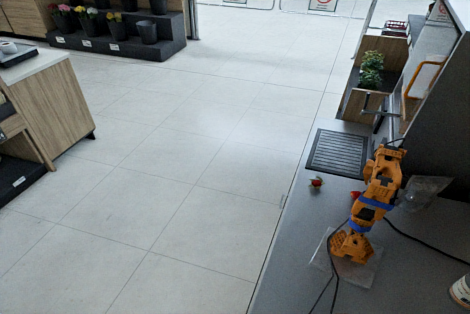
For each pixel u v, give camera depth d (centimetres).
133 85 336.8
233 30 485.4
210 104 307.1
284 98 318.3
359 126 160.6
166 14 387.2
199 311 152.3
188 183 220.9
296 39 456.7
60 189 214.9
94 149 249.7
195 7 415.2
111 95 319.0
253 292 160.0
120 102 308.2
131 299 156.4
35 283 162.4
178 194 212.5
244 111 297.6
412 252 86.0
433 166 103.6
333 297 75.9
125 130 270.8
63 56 205.8
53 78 204.2
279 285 78.1
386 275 80.6
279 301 75.0
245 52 414.7
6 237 184.1
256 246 181.3
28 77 187.4
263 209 203.1
